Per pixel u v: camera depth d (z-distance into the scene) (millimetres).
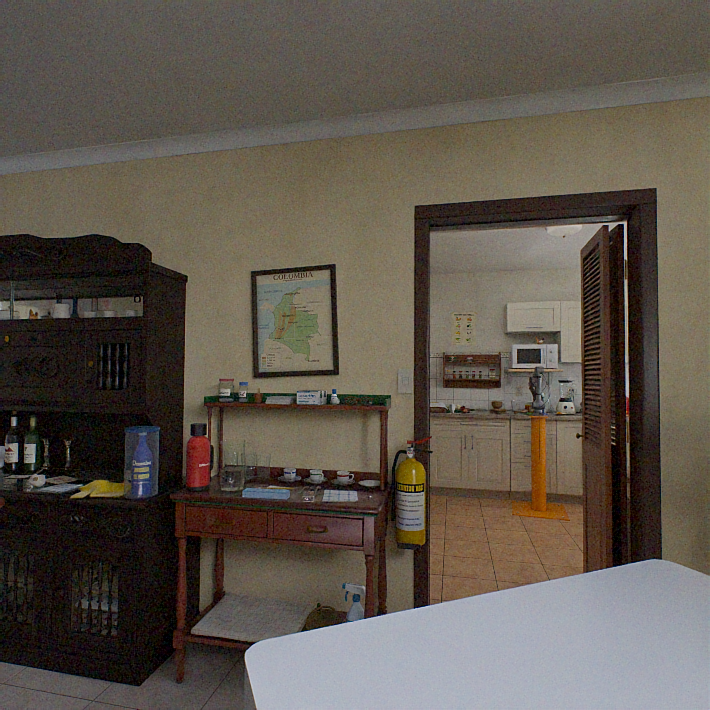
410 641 746
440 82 1913
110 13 1557
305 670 671
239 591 2274
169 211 2429
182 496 1900
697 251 1882
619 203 1946
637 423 1960
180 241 2409
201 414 2351
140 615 1876
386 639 751
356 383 2178
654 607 861
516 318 5006
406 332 2134
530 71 1840
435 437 4900
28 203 2633
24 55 1766
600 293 2145
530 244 4264
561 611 844
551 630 781
